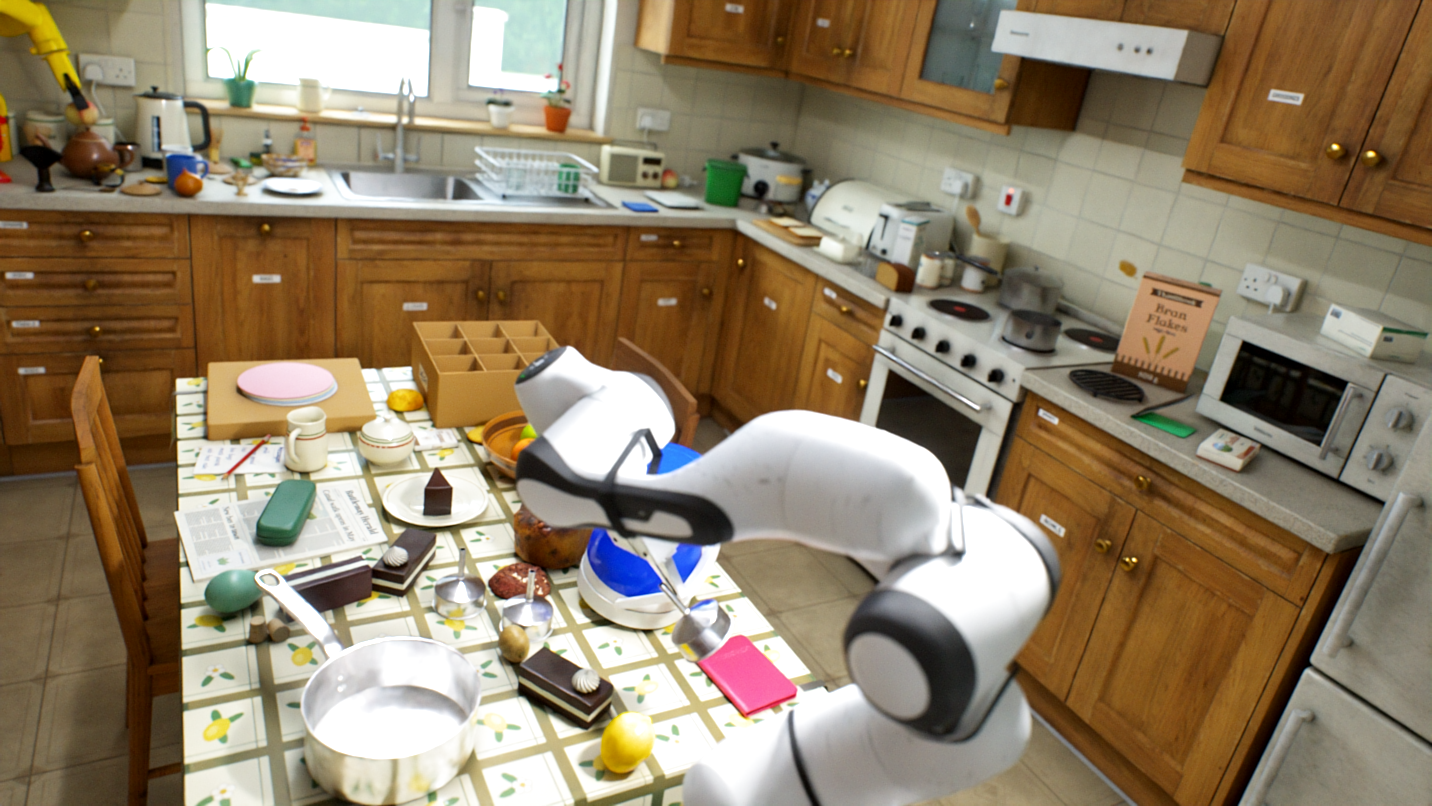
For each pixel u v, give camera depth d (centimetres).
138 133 286.3
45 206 245.9
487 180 346.8
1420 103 182.4
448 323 212.3
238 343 287.0
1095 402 218.3
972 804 216.0
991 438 244.0
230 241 274.9
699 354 372.3
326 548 145.7
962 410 252.7
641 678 129.8
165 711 205.6
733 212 359.5
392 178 331.4
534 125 378.0
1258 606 187.6
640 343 357.2
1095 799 223.4
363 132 335.1
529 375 97.0
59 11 280.8
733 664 133.5
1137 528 210.9
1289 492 185.8
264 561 140.4
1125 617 214.9
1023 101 274.9
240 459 165.6
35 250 252.2
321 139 329.4
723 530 78.4
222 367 193.4
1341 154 193.0
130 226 261.2
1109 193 280.0
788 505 74.9
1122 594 215.2
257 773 105.5
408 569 138.2
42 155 244.4
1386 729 165.5
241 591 127.6
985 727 71.4
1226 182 219.3
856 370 298.0
